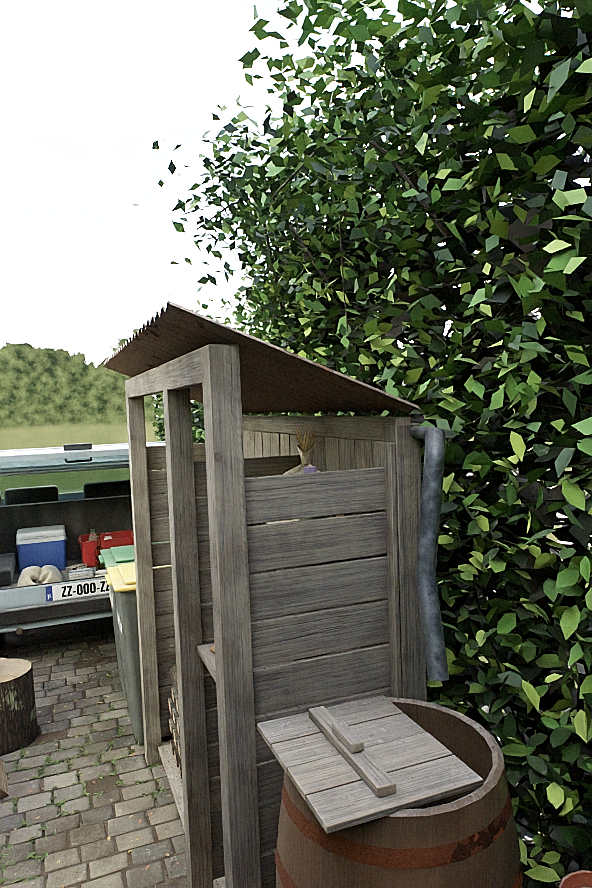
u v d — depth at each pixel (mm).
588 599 1319
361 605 1753
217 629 1602
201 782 2194
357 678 1756
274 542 1647
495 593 2093
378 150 1781
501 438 1705
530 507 1577
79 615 4635
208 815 2209
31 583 4594
